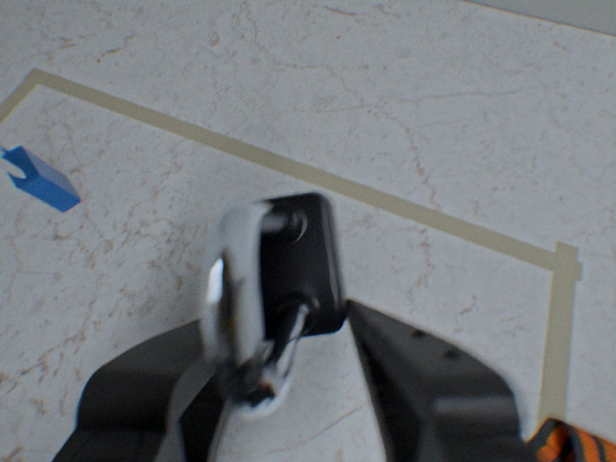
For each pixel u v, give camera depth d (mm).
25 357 226
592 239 257
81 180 282
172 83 326
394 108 311
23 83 327
